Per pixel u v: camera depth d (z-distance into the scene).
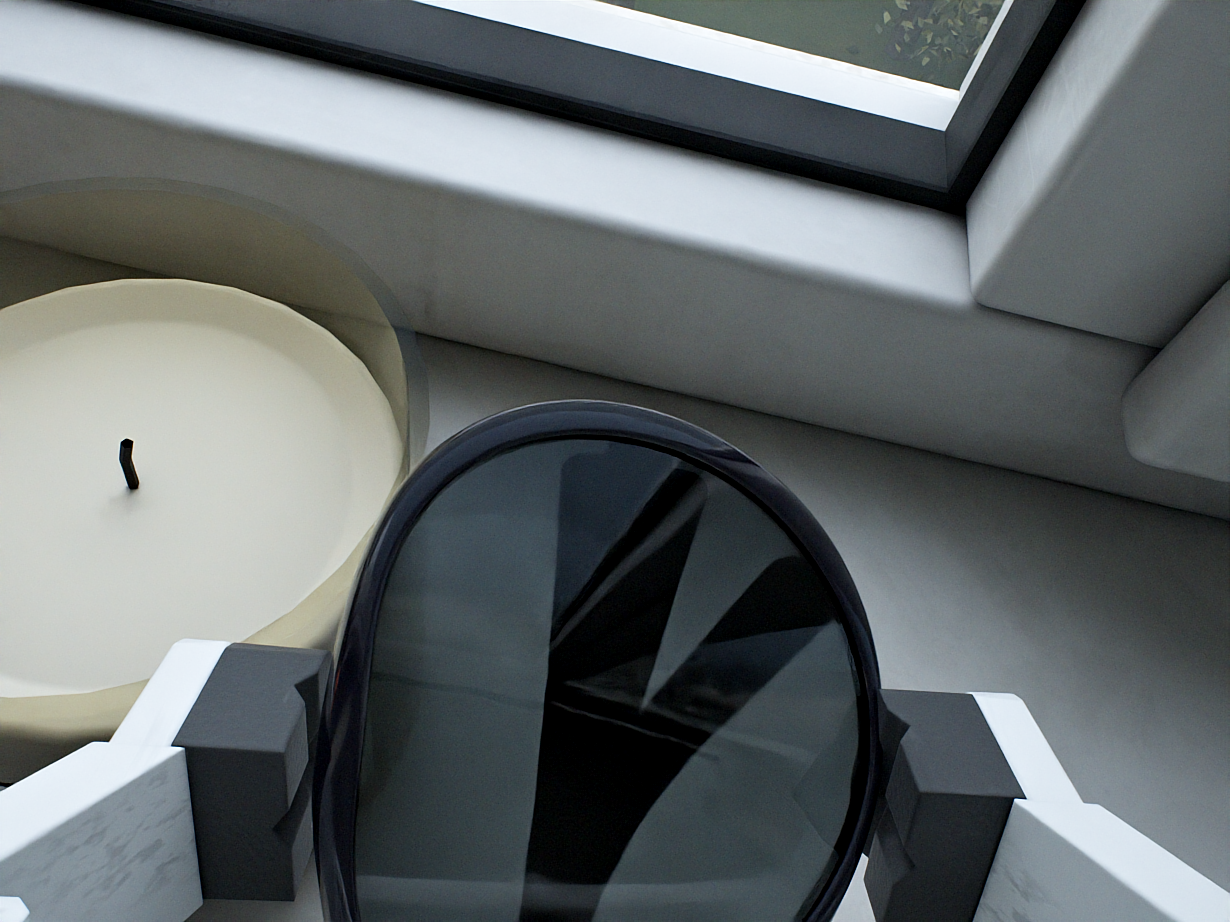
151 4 0.215
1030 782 0.090
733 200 0.217
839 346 0.225
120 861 0.081
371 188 0.209
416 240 0.219
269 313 0.153
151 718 0.087
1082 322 0.208
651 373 0.243
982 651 0.225
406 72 0.219
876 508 0.241
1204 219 0.183
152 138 0.207
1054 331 0.213
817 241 0.214
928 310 0.213
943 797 0.088
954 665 0.221
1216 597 0.243
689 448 0.107
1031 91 0.200
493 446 0.102
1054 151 0.183
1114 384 0.221
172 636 0.126
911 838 0.090
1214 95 0.164
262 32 0.217
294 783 0.089
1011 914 0.090
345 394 0.148
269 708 0.090
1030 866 0.087
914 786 0.089
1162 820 0.210
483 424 0.104
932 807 0.088
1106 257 0.194
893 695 0.100
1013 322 0.212
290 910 0.174
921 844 0.090
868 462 0.248
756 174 0.223
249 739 0.086
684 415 0.247
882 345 0.223
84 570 0.128
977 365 0.223
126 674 0.122
